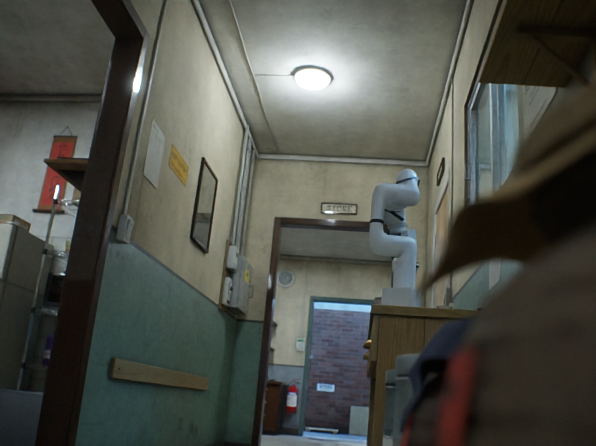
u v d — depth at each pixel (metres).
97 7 2.522
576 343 0.209
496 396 0.241
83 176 2.693
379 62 3.965
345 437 9.263
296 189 5.508
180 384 3.591
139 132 2.782
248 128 5.035
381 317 2.011
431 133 4.905
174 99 3.265
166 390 3.397
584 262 0.227
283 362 8.913
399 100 4.432
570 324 0.214
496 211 0.371
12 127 4.762
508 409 0.231
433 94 4.299
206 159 3.976
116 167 2.552
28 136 4.721
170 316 3.411
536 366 0.225
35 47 4.100
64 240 4.412
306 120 4.886
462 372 0.275
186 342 3.747
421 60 3.892
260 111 4.802
